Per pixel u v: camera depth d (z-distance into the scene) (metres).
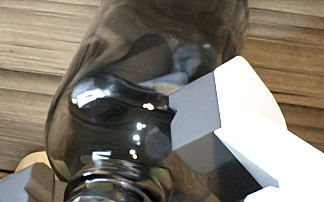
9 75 0.233
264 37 0.199
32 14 0.215
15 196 0.136
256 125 0.106
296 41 0.197
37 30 0.219
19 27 0.220
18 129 0.247
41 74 0.229
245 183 0.120
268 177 0.101
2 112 0.244
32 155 0.246
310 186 0.090
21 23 0.219
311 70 0.202
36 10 0.214
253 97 0.117
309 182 0.091
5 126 0.248
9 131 0.248
